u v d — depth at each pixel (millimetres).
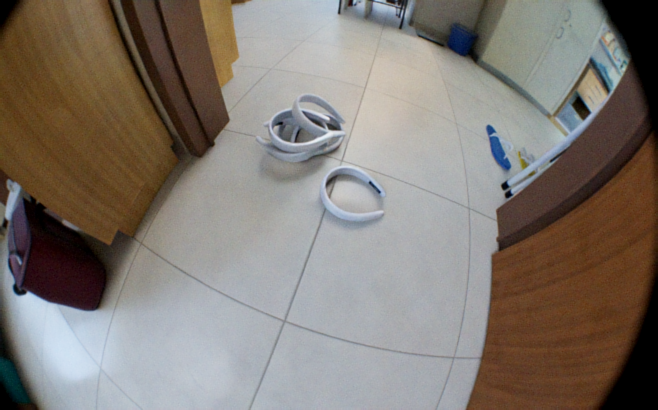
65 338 230
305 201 477
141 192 415
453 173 539
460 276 400
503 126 721
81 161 225
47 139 134
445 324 350
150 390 248
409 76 801
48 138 136
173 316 342
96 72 184
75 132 192
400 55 929
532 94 961
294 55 828
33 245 137
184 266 394
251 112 616
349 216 437
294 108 472
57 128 150
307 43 913
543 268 222
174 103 359
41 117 107
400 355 326
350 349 336
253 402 276
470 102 770
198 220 445
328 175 472
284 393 290
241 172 508
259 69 756
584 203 136
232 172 507
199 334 332
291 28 1057
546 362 114
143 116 347
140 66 273
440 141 599
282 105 634
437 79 833
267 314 364
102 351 260
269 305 372
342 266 412
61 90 128
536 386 102
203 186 486
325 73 747
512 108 867
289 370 314
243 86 691
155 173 446
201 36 330
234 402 271
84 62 148
